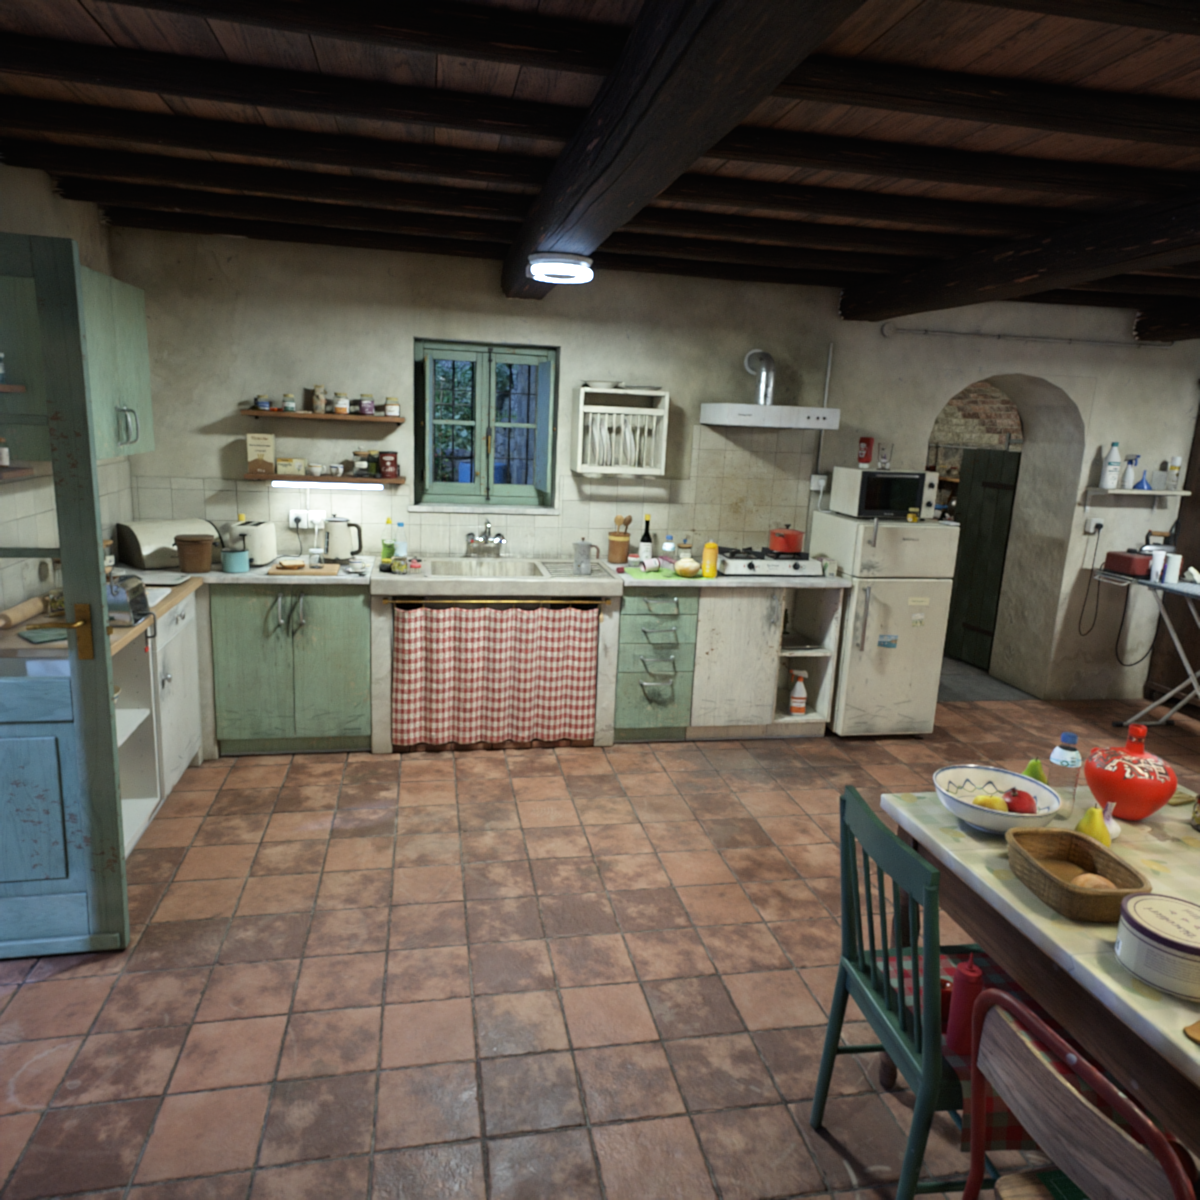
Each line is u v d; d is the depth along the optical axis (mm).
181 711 3620
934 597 4546
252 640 3949
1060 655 5503
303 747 4166
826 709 4644
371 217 3617
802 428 4481
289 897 2961
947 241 3613
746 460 4815
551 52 1812
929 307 4073
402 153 2695
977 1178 1453
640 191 2183
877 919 2995
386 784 3862
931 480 4583
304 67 2135
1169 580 4900
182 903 2902
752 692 4498
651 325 4564
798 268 4524
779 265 4049
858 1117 2144
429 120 2251
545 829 3514
